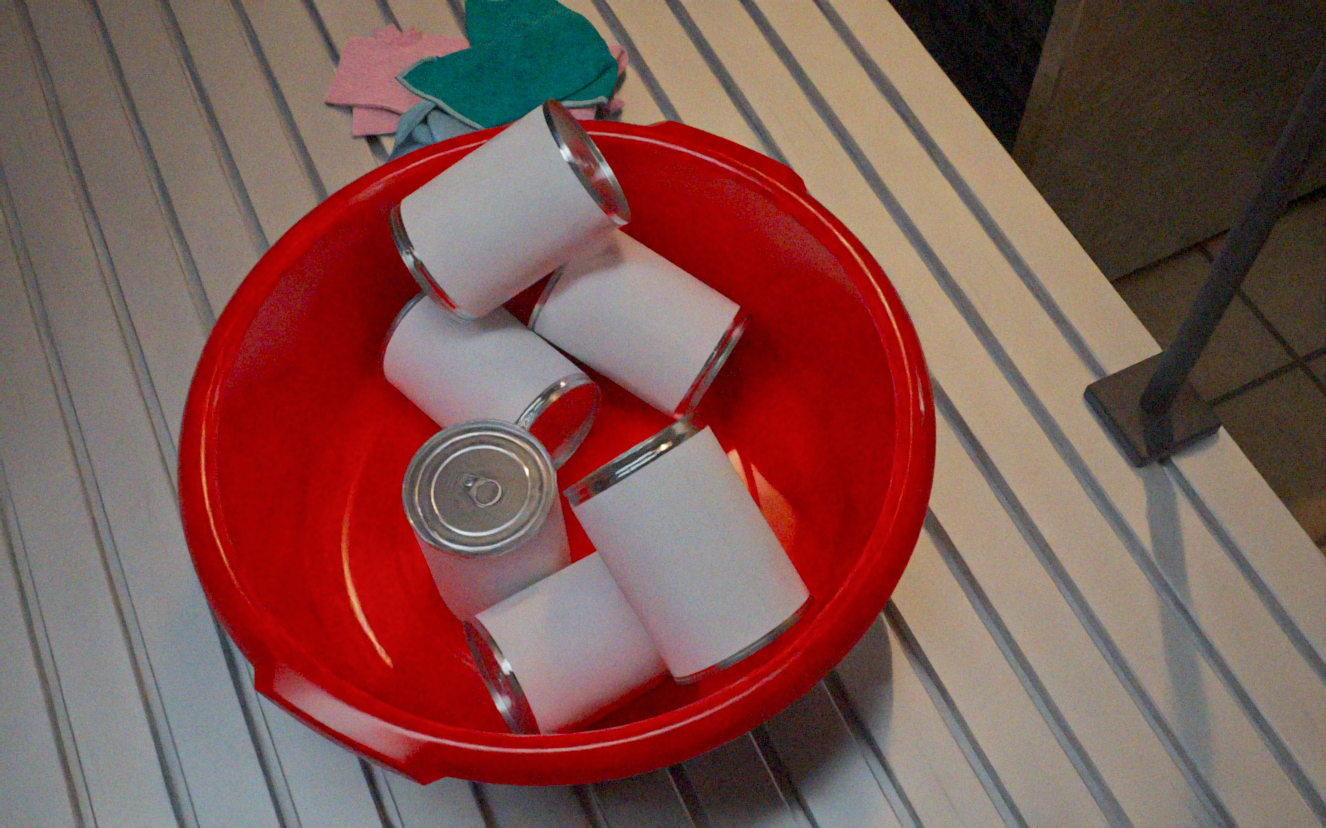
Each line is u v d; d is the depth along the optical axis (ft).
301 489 2.708
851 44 3.443
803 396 2.831
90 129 3.323
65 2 3.542
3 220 3.193
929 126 3.263
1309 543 2.706
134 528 2.785
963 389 2.900
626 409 2.881
